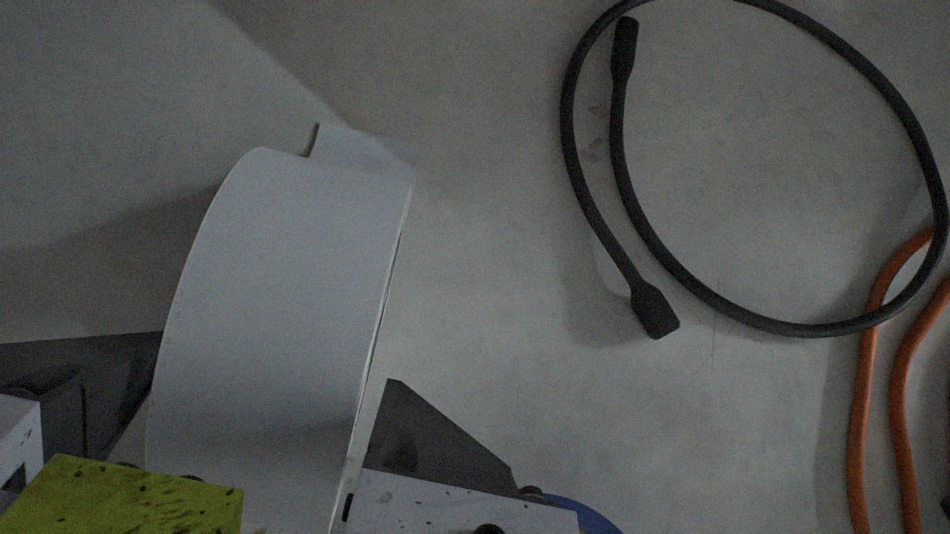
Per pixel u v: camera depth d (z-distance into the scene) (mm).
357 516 113
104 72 291
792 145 342
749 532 275
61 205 269
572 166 308
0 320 252
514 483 142
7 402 117
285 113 299
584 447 275
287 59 308
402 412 163
